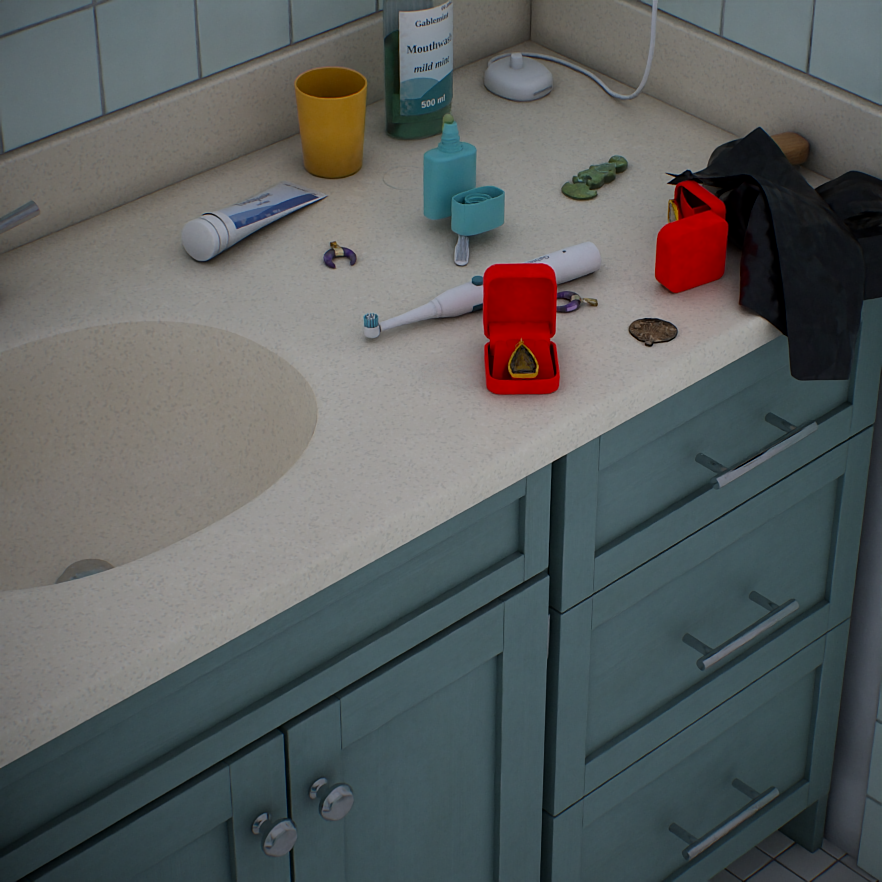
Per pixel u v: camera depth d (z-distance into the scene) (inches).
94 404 83.67
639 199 90.38
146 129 88.38
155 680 68.75
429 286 84.87
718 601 92.23
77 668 67.51
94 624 69.11
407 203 89.73
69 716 66.81
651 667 90.74
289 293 84.27
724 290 85.10
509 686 83.79
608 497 83.80
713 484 84.99
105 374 83.41
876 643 101.74
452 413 78.37
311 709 76.70
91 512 82.94
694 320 83.41
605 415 79.21
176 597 70.21
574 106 96.54
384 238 87.56
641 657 89.91
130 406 84.04
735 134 94.74
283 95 92.61
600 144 93.92
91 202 87.97
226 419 83.65
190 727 72.95
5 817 68.75
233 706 74.00
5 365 81.40
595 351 81.63
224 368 83.08
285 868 78.87
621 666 89.17
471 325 82.81
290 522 73.32
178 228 87.82
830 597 97.96
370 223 88.44
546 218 89.04
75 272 85.11
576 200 90.21
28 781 68.81
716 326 83.12
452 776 84.20
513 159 92.75
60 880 71.07
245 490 82.96
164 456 84.32
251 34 90.72
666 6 95.38
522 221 88.81
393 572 76.92
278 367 81.44
